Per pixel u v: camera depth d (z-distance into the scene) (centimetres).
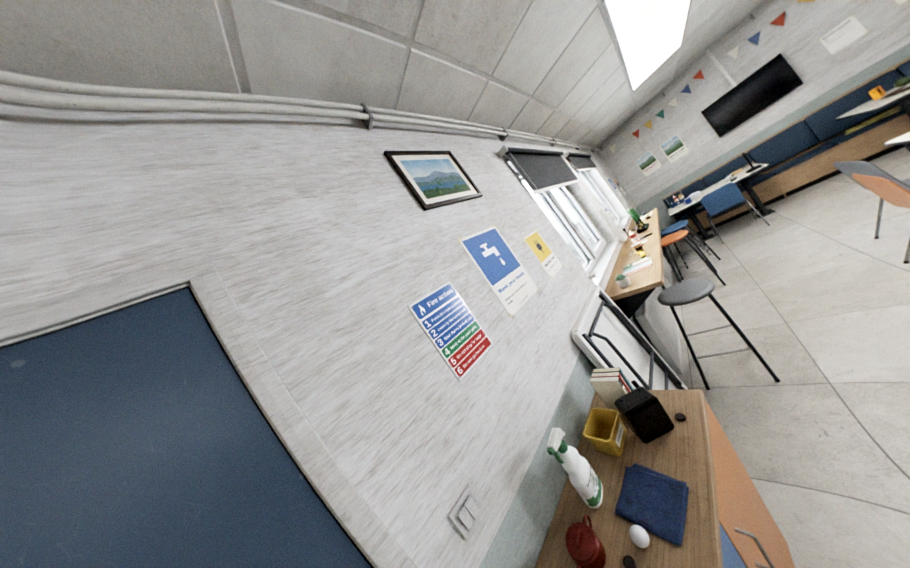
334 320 52.7
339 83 74.8
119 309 33.6
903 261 112.0
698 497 44.9
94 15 34.5
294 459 38.9
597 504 56.3
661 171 376.3
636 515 48.8
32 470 23.5
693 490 46.6
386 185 79.7
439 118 111.4
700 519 41.5
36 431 24.6
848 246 146.1
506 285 93.3
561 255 134.4
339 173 70.6
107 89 39.1
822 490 71.1
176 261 40.3
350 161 75.2
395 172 85.1
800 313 134.0
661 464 56.0
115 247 35.7
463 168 113.9
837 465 73.3
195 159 48.9
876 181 96.7
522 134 180.7
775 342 131.2
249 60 54.7
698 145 328.1
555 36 112.1
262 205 53.8
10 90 31.5
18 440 23.8
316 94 73.4
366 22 63.6
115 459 27.4
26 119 34.5
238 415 37.3
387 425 49.7
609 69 177.7
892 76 193.1
